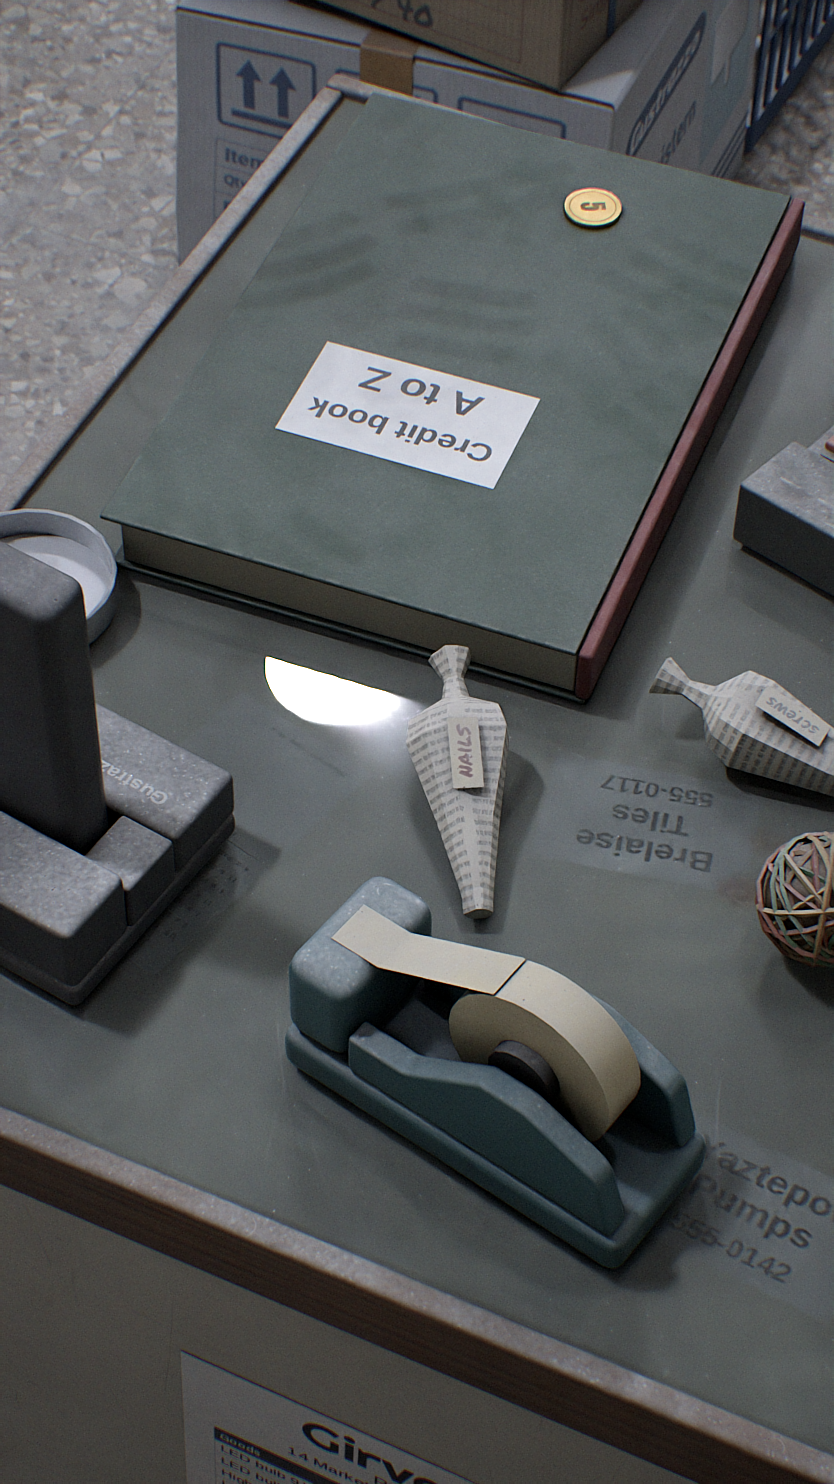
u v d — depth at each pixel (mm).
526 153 1355
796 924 1054
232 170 2458
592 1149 970
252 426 1231
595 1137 984
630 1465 1044
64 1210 1052
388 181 1340
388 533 1190
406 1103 1015
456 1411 1074
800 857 1062
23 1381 1234
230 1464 1200
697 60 2462
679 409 1241
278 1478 1188
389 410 1238
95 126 2792
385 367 1256
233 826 1117
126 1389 1193
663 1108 997
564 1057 964
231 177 2463
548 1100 977
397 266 1300
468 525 1194
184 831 1080
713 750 1139
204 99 2416
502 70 2270
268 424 1232
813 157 2776
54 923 1036
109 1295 1135
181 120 2443
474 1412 1069
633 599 1199
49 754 1029
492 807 1111
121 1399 1202
